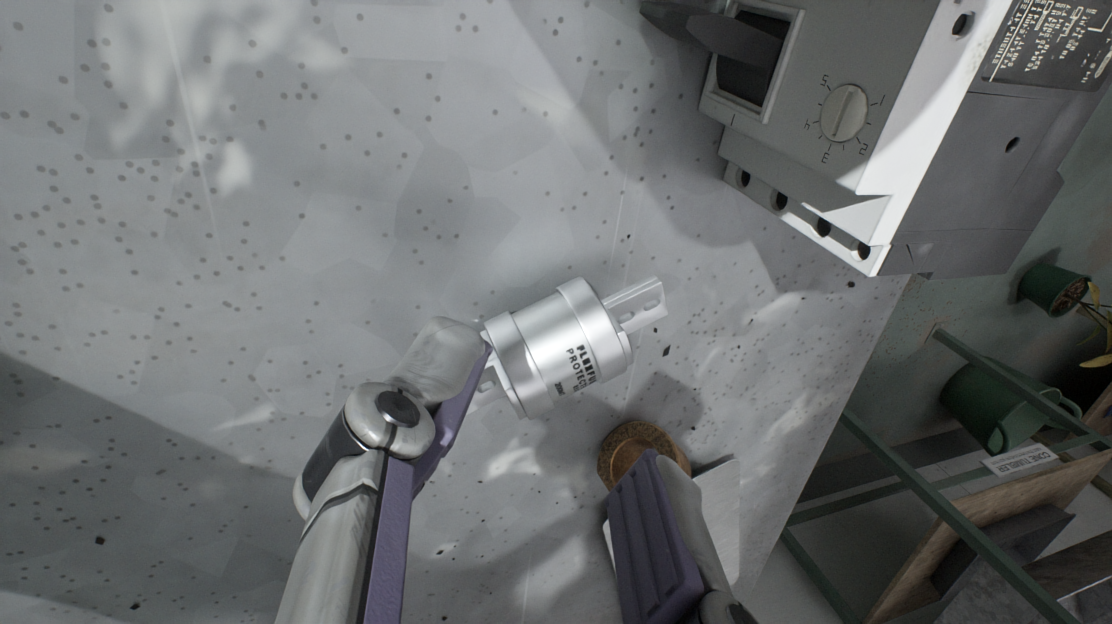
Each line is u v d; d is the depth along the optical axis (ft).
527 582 0.810
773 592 5.898
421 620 0.769
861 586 6.044
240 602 0.627
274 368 0.484
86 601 0.551
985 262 0.442
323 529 0.185
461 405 0.278
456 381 0.289
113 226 0.383
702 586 0.276
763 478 0.881
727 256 0.595
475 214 0.470
